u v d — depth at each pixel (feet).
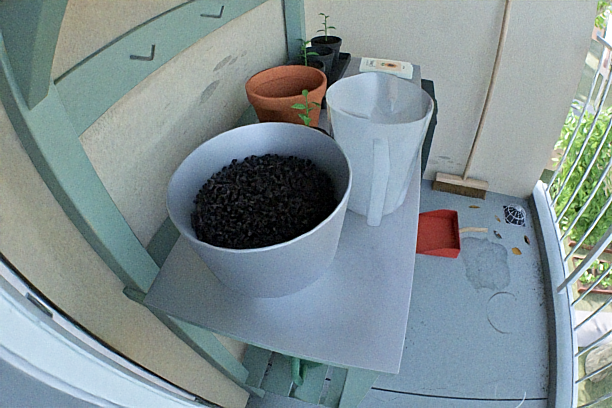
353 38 3.846
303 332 1.046
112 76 0.834
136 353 1.303
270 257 0.881
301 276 1.060
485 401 2.853
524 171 4.521
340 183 1.121
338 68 2.381
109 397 0.320
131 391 0.369
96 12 0.748
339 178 1.137
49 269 0.799
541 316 3.455
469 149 4.601
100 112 0.829
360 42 3.865
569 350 2.865
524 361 3.089
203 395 2.053
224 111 1.826
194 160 1.165
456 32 3.350
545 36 2.869
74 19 0.670
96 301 1.041
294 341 1.025
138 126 1.158
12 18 0.315
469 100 4.007
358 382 1.285
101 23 0.792
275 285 1.042
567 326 3.094
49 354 0.228
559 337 3.021
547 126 3.799
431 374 3.186
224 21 1.379
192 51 1.372
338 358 0.978
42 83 0.506
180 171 1.102
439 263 4.187
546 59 3.095
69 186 0.724
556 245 3.970
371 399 3.061
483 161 4.671
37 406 0.356
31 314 0.210
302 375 2.320
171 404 0.480
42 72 0.472
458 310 3.696
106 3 0.772
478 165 4.759
